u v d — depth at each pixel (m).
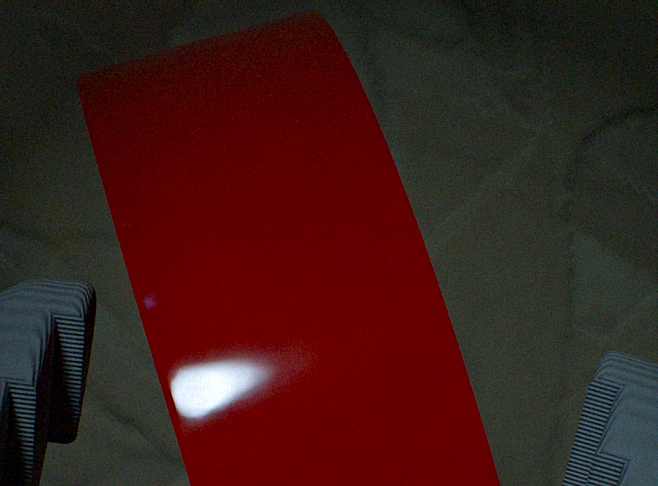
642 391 0.138
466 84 0.184
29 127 0.177
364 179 0.130
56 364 0.138
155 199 0.130
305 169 0.130
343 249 0.127
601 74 0.186
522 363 0.201
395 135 0.185
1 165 0.178
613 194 0.193
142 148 0.133
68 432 0.142
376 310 0.126
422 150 0.186
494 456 0.206
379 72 0.181
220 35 0.149
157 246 0.128
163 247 0.128
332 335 0.126
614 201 0.193
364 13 0.178
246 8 0.175
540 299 0.197
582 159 0.190
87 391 0.192
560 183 0.191
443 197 0.189
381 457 0.125
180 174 0.131
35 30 0.172
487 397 0.202
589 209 0.193
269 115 0.134
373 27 0.179
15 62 0.173
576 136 0.189
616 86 0.187
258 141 0.132
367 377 0.125
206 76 0.139
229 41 0.145
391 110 0.183
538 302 0.198
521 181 0.190
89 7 0.172
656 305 0.201
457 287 0.195
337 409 0.125
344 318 0.126
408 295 0.126
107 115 0.137
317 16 0.145
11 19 0.171
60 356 0.138
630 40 0.185
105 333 0.189
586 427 0.142
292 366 0.125
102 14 0.173
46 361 0.132
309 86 0.135
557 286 0.197
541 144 0.189
